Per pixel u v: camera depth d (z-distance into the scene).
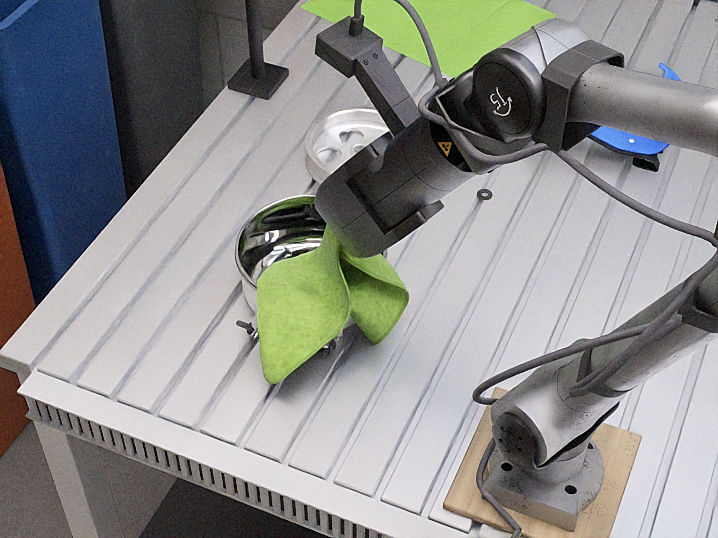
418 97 1.466
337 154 1.405
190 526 1.652
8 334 1.899
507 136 0.807
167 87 2.132
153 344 1.192
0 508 1.941
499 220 1.307
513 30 1.569
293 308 1.119
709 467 1.073
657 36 1.560
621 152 1.364
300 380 1.145
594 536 1.012
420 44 1.545
